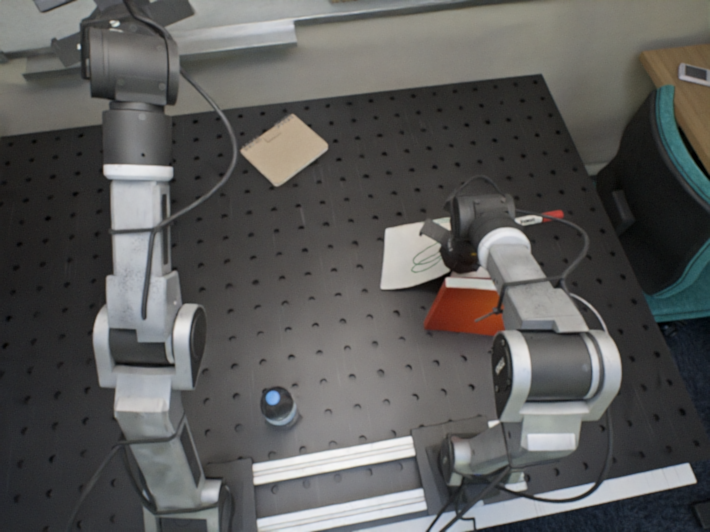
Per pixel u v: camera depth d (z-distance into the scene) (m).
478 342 0.884
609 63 1.506
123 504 0.758
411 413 0.827
